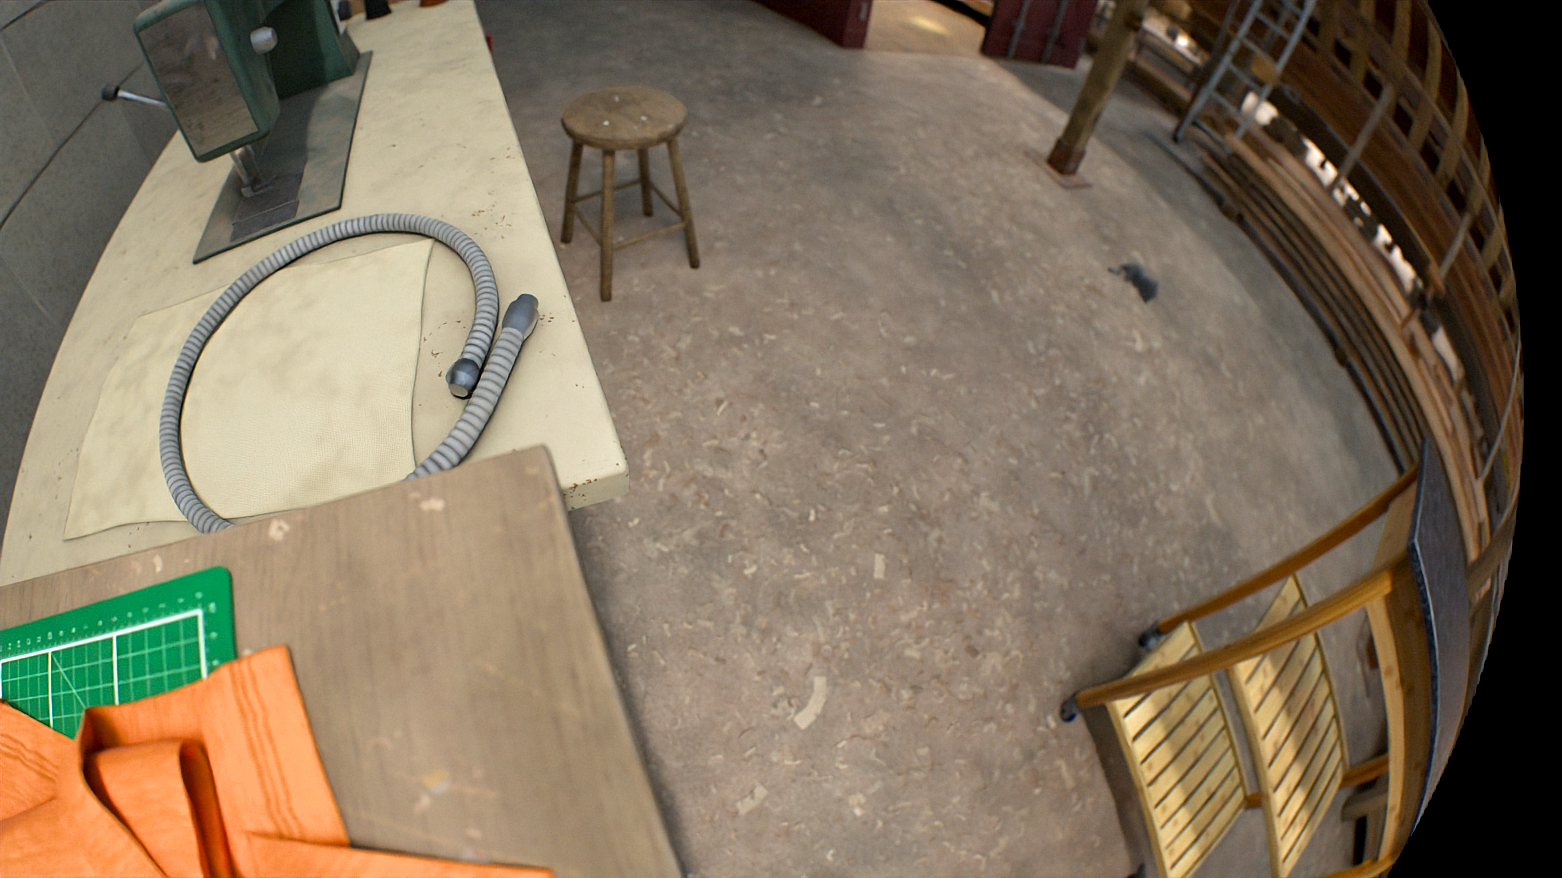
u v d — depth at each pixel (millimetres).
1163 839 506
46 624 135
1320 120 656
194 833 92
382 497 177
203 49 315
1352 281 1174
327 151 537
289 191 493
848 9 2416
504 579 162
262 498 304
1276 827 253
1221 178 1936
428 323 384
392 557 165
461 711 139
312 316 391
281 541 167
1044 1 2471
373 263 422
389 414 338
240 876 96
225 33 317
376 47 761
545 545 168
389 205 472
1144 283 1495
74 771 86
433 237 432
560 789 127
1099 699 716
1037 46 2772
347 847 111
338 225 435
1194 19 3702
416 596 158
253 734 125
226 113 371
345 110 600
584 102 1219
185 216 505
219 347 376
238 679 135
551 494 178
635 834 120
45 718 113
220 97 356
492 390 330
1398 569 168
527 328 359
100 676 128
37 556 267
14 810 82
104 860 75
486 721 137
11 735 100
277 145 565
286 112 625
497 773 129
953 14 3389
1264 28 2487
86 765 94
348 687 141
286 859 102
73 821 76
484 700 141
